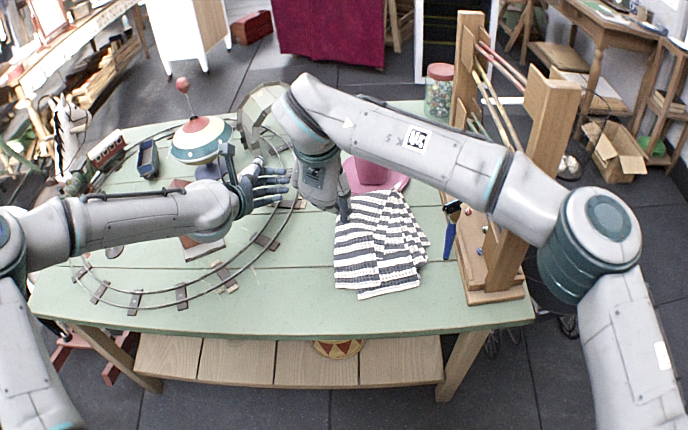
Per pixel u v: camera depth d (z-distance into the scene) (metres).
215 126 0.845
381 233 0.718
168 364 1.011
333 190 0.569
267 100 0.867
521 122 2.049
